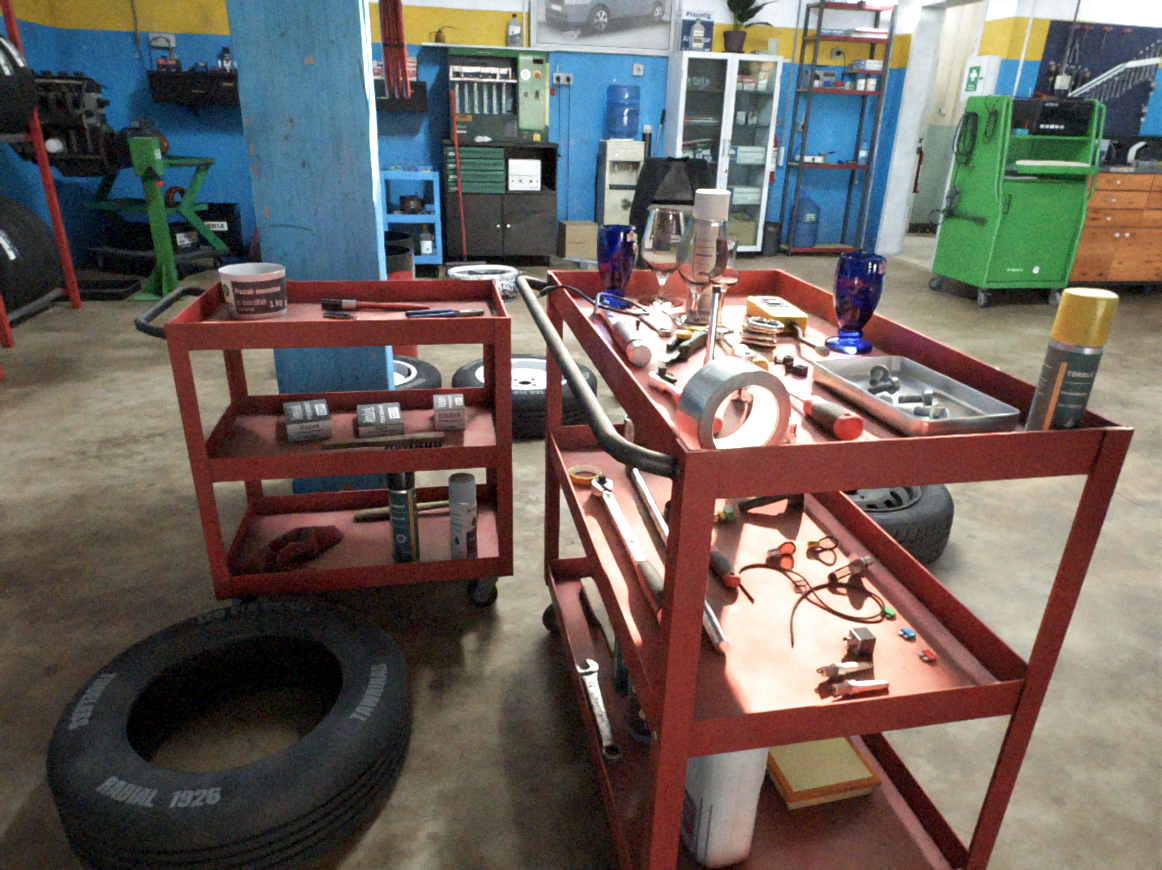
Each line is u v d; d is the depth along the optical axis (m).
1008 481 2.652
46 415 2.934
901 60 6.664
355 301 1.783
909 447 0.764
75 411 2.981
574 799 1.363
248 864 1.149
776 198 6.986
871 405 0.954
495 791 1.373
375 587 1.947
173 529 2.181
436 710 1.554
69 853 1.234
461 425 1.876
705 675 1.003
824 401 0.931
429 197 6.402
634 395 0.905
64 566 1.991
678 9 6.162
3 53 3.720
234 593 1.692
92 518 2.224
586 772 1.420
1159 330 4.772
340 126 1.881
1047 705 1.623
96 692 1.328
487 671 1.668
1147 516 2.441
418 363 3.114
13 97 3.757
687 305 1.478
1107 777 1.446
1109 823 1.350
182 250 5.298
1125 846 1.307
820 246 7.054
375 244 2.010
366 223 1.981
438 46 5.822
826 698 0.970
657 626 1.096
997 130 4.943
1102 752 1.504
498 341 1.580
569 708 1.571
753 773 1.046
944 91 8.216
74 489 2.385
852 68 6.508
